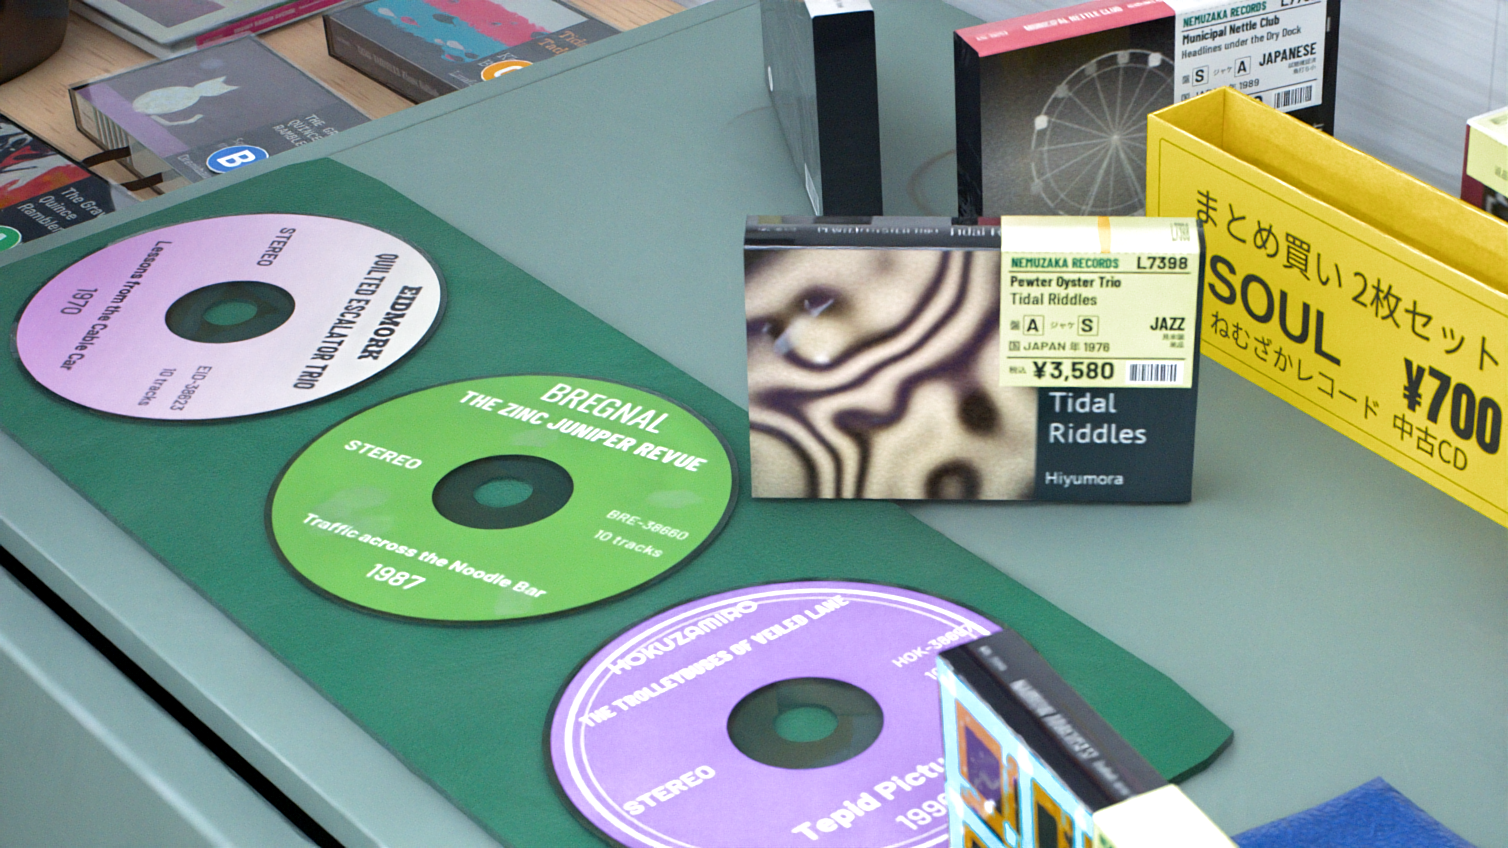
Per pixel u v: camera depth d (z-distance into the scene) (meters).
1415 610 0.766
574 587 0.775
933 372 0.781
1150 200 0.854
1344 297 0.806
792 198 0.940
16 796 0.841
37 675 0.783
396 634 0.763
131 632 0.773
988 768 0.627
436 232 0.923
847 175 0.902
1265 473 0.816
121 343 0.874
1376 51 0.916
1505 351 0.767
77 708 0.771
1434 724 0.730
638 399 0.844
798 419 0.789
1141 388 0.784
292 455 0.828
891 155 0.961
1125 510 0.804
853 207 0.909
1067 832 0.602
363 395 0.851
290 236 0.920
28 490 0.823
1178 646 0.756
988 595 0.770
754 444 0.794
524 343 0.871
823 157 0.897
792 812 0.703
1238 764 0.720
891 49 1.019
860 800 0.706
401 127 0.984
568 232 0.927
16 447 0.840
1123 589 0.776
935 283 0.766
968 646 0.632
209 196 0.944
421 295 0.891
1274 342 0.837
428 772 0.720
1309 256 0.811
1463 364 0.781
